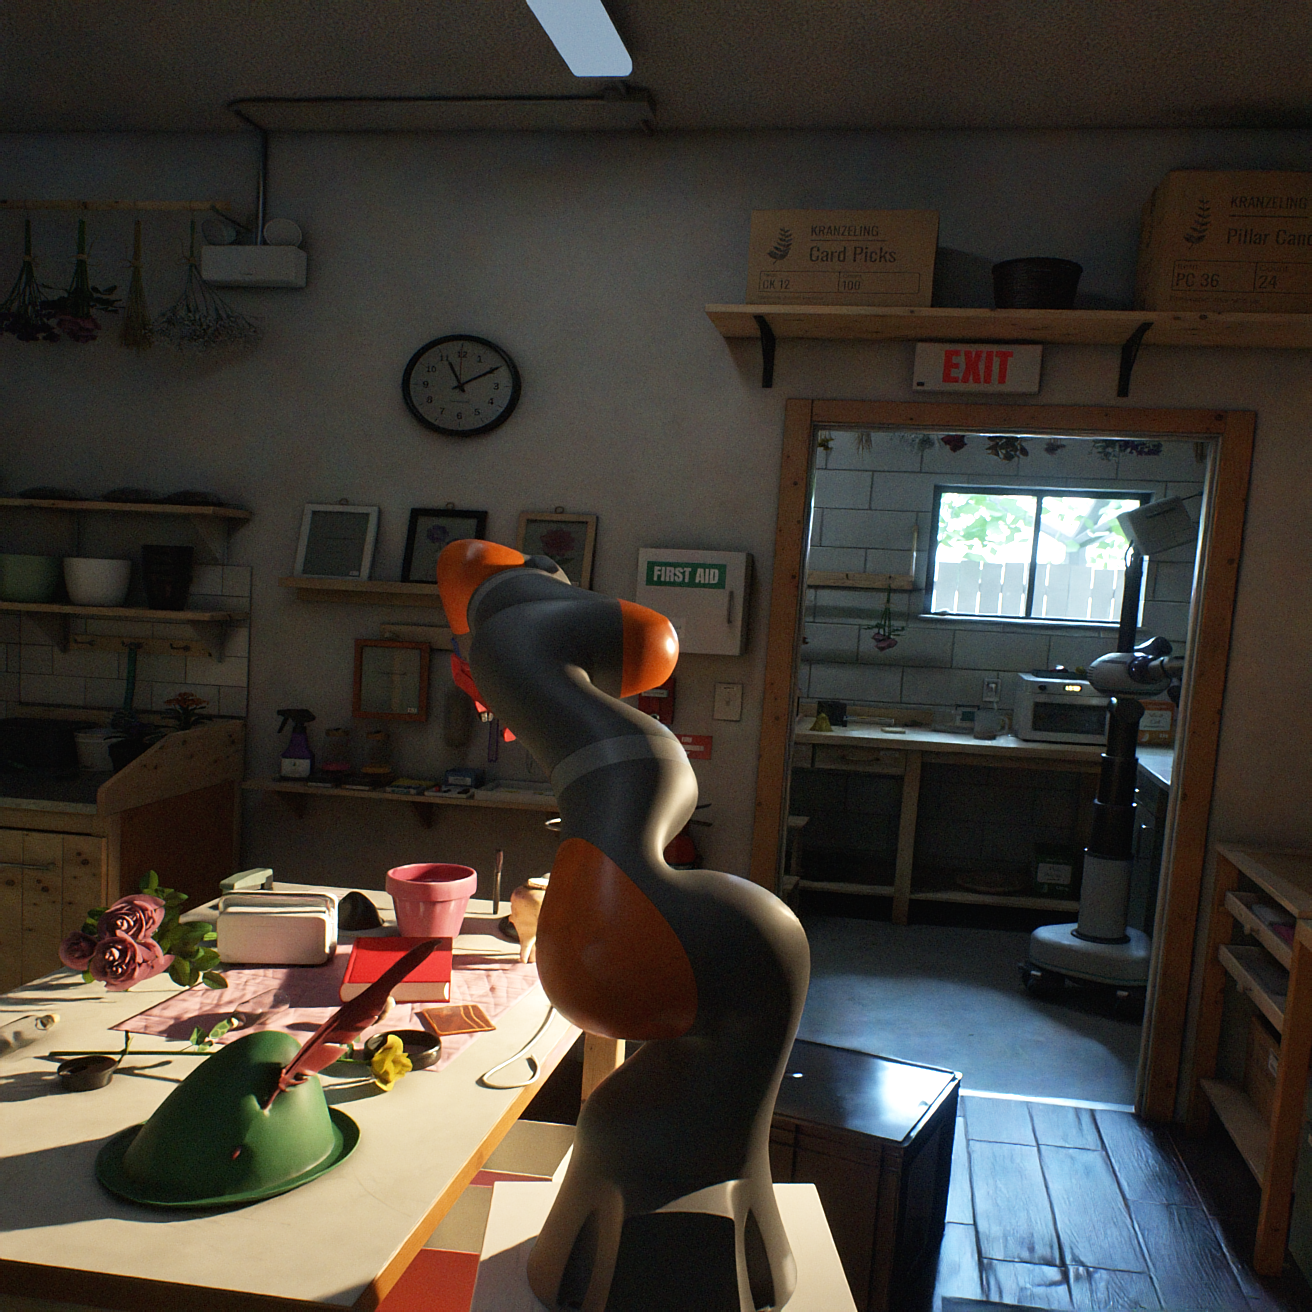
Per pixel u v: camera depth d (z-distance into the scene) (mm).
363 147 3300
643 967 1024
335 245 3338
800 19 2520
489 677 1273
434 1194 1209
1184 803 3149
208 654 3485
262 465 3431
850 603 5519
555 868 1129
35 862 2950
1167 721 5154
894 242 2853
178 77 2983
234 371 3415
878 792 5586
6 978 2993
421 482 3370
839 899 5396
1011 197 3077
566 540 3306
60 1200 1165
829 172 3134
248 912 1844
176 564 3339
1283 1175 2500
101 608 3318
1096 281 3068
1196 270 2757
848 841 5628
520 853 3436
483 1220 1938
